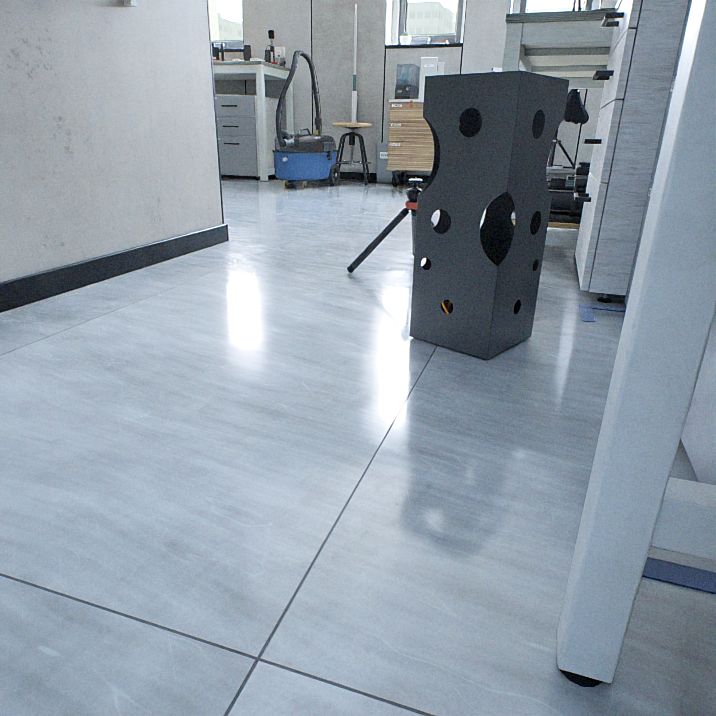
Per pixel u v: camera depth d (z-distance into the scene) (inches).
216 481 26.36
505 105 34.94
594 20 65.57
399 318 50.21
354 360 40.73
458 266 40.47
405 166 167.00
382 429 31.33
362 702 16.29
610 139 50.51
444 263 41.21
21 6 47.51
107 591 19.97
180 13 66.81
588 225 57.86
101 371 37.94
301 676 17.02
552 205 78.97
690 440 26.90
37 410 32.55
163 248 69.18
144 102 63.13
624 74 48.44
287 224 99.45
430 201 40.58
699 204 11.40
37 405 33.13
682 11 45.60
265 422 31.79
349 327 47.60
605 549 14.90
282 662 17.46
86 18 54.02
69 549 21.92
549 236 75.55
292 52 188.98
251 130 180.83
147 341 43.45
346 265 69.78
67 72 52.82
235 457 28.33
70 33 52.53
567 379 38.35
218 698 16.31
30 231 51.41
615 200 52.06
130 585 20.26
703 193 11.31
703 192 11.31
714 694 16.76
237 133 182.72
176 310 51.02
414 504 25.04
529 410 33.88
